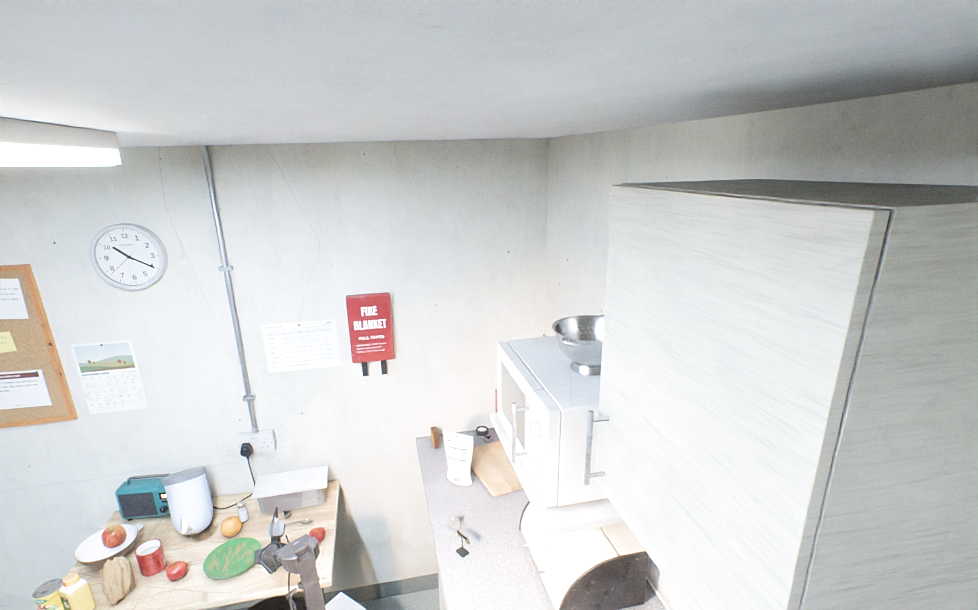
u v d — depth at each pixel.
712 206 0.636
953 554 0.600
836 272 0.473
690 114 0.959
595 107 0.775
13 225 1.752
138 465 2.097
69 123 0.825
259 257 1.948
